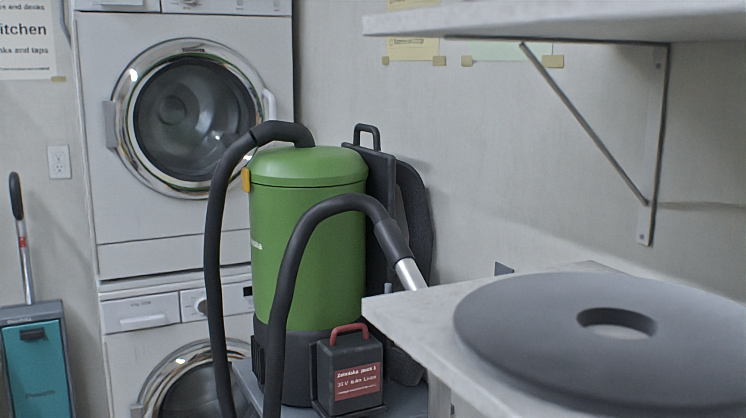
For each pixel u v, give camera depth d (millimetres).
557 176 962
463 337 609
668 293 720
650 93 786
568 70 919
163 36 1696
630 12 367
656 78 775
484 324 634
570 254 952
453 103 1197
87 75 1635
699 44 723
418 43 1287
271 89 1854
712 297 707
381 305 738
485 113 1110
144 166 1698
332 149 1251
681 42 745
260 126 1206
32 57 2080
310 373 1236
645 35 595
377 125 1494
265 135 1203
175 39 1714
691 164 750
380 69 1453
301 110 1952
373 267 1324
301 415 1254
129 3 1615
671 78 763
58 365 2113
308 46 1848
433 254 1318
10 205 2144
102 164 1695
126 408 1859
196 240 1851
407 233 1411
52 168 2174
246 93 1792
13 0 2022
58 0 2080
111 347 1805
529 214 1030
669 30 503
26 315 2045
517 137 1038
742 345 584
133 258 1783
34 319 2057
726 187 711
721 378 522
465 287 798
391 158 1217
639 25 448
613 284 749
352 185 1208
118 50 1655
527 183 1027
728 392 499
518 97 1026
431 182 1298
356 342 1202
